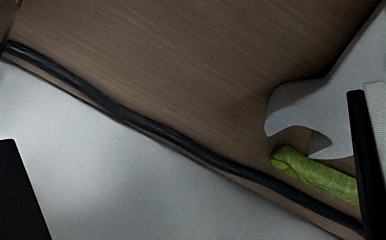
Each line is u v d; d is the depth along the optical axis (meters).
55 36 0.425
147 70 0.434
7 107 0.468
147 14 0.396
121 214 0.489
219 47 0.406
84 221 0.474
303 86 0.407
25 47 0.435
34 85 0.481
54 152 0.476
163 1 0.386
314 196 0.508
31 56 0.435
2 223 0.107
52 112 0.482
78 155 0.484
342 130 0.414
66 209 0.470
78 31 0.418
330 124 0.412
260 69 0.414
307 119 0.412
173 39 0.408
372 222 0.091
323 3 0.365
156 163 0.512
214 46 0.406
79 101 0.494
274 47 0.397
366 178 0.096
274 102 0.418
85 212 0.476
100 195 0.485
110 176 0.492
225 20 0.388
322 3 0.365
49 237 0.123
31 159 0.467
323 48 0.391
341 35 0.380
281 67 0.409
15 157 0.114
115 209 0.487
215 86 0.433
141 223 0.494
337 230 0.539
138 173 0.503
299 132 0.453
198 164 0.529
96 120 0.497
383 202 0.093
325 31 0.380
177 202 0.512
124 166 0.499
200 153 0.482
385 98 0.105
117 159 0.498
